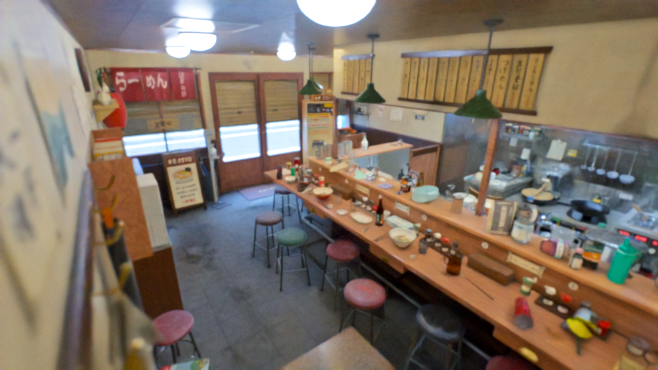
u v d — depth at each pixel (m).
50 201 0.545
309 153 5.816
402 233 2.469
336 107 3.609
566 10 1.286
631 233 2.760
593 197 3.347
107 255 1.225
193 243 3.927
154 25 1.832
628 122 1.582
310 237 4.085
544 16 1.434
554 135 3.732
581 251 1.706
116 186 1.283
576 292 1.725
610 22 1.565
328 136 5.799
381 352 2.436
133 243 1.385
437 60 2.382
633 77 1.535
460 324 2.007
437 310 2.120
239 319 2.746
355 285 2.360
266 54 5.259
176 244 3.903
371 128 6.344
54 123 0.711
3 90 0.417
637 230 2.703
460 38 2.219
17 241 0.339
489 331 2.486
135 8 1.305
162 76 4.421
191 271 3.388
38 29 0.844
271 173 4.014
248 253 3.723
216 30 2.039
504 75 2.008
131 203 1.334
